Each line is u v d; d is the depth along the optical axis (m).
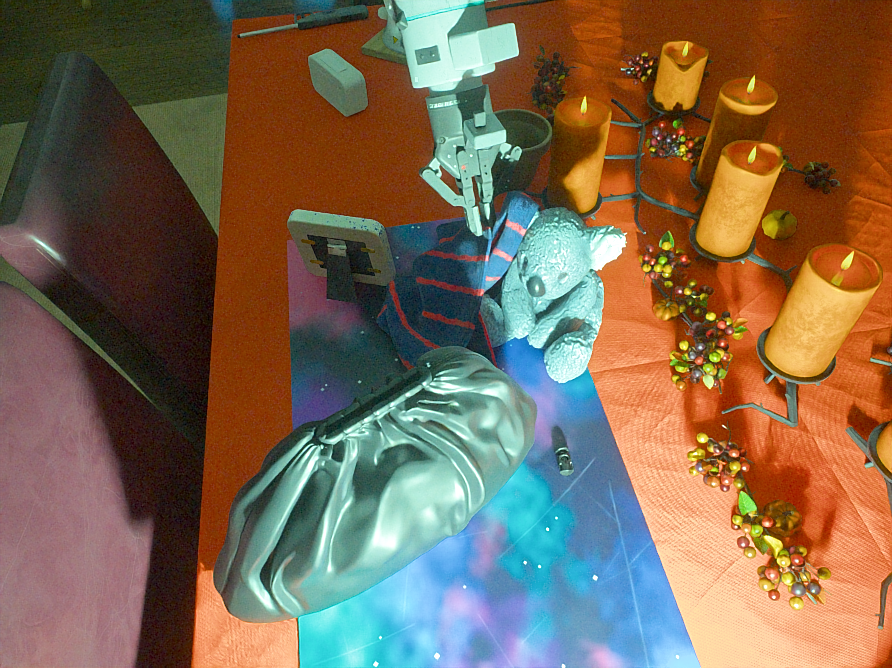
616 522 0.756
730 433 0.799
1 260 2.168
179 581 0.827
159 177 1.075
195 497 0.929
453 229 1.040
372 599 0.710
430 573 0.726
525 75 1.350
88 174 0.882
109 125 0.978
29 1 3.346
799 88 1.294
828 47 1.386
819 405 0.846
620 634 0.681
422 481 0.643
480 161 0.834
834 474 0.787
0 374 0.653
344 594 0.660
